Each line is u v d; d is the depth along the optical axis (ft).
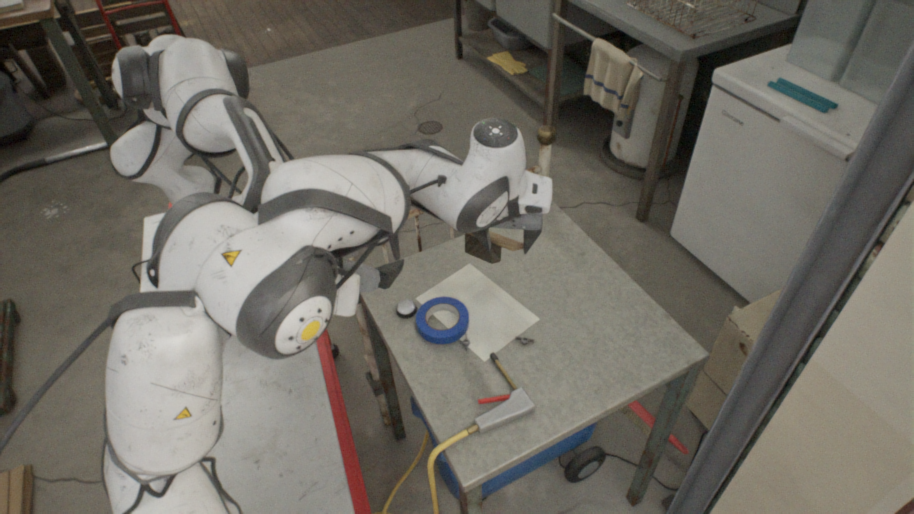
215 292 1.825
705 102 9.826
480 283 4.770
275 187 1.967
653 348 4.250
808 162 6.216
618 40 10.479
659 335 4.333
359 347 7.574
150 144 3.999
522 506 6.031
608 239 8.893
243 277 1.803
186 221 1.946
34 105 12.519
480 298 4.652
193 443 1.994
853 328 3.054
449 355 4.265
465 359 4.235
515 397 3.912
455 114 11.676
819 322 3.237
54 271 8.791
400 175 2.308
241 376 4.037
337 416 6.053
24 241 9.313
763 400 4.104
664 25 7.789
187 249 1.891
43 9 8.957
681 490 5.313
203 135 2.800
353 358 7.451
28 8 9.008
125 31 12.610
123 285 8.530
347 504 3.373
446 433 3.817
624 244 8.802
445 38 14.258
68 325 8.010
